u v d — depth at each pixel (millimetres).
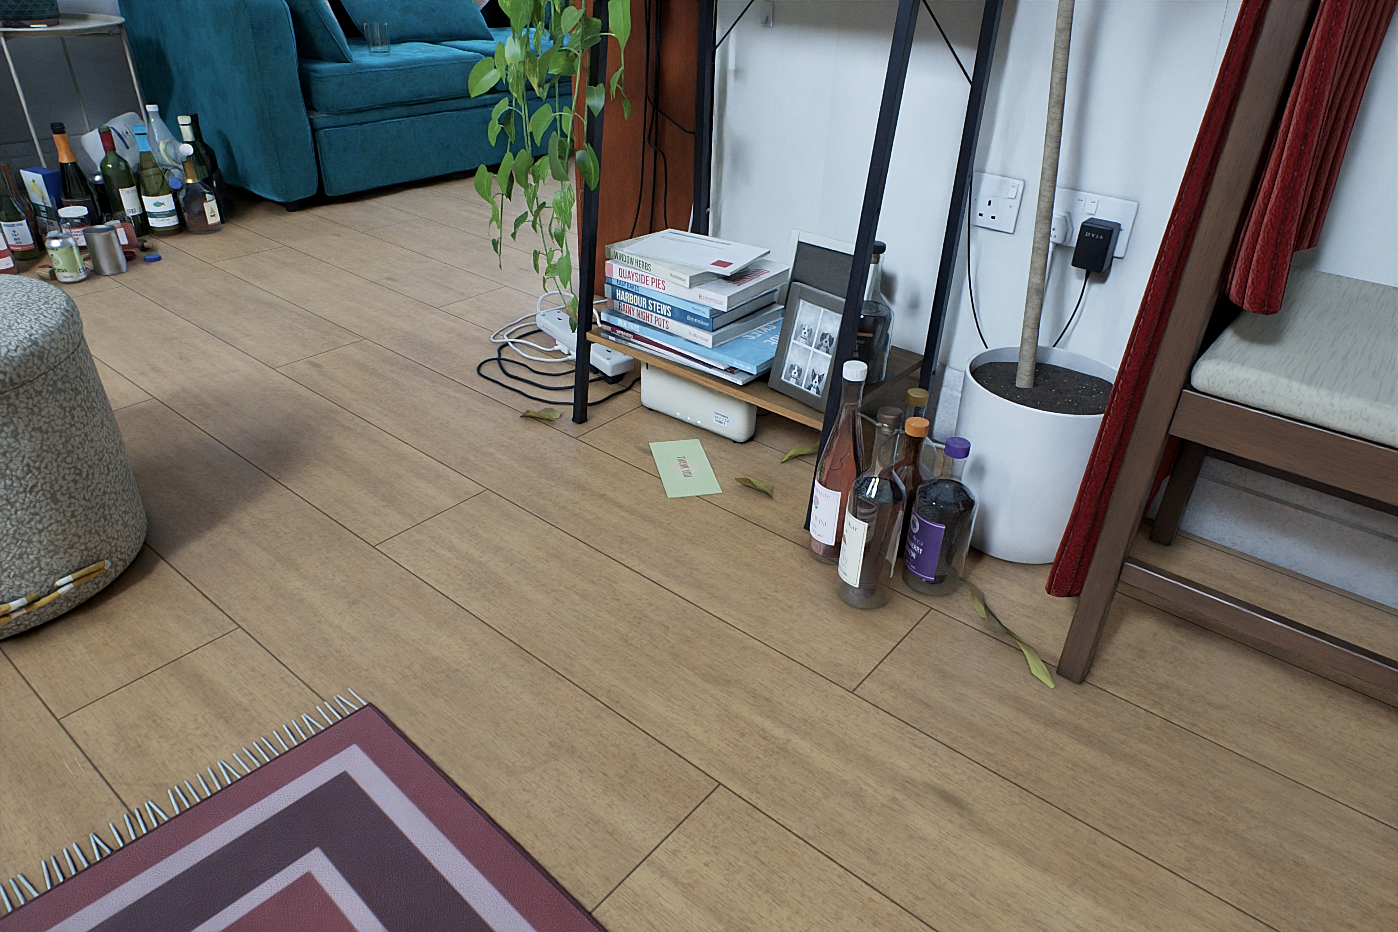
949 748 1087
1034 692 1172
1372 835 1001
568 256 1453
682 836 969
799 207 1760
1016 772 1059
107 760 1029
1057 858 962
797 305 1426
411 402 1801
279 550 1374
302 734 1066
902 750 1081
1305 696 1182
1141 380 994
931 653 1228
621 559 1384
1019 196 1475
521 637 1227
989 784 1043
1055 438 1274
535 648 1210
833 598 1321
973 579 1372
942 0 1442
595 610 1280
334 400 1797
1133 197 1375
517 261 2553
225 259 2484
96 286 2279
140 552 1358
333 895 893
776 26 1643
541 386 1872
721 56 1741
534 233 2783
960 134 1506
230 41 2613
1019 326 1569
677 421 1771
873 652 1226
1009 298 1561
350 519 1450
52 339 1130
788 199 1769
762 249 1588
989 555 1426
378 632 1226
